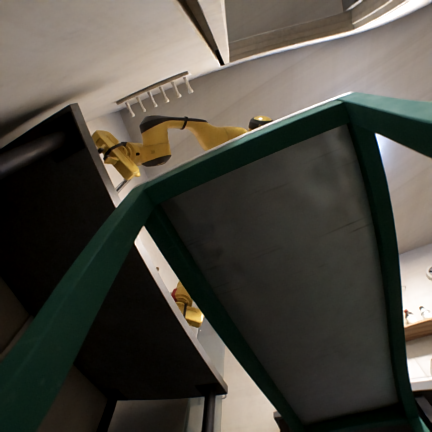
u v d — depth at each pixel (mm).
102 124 1791
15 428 140
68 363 189
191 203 494
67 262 722
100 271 279
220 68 1777
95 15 222
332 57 1819
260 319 603
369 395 751
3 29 186
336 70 1860
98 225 663
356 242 508
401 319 549
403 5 1042
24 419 144
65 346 194
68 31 229
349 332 616
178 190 448
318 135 430
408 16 1649
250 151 415
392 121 249
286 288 561
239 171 465
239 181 472
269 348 646
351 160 442
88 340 868
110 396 1006
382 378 708
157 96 2046
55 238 691
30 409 148
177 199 493
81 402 914
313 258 527
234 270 549
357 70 1839
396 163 2125
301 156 447
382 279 543
